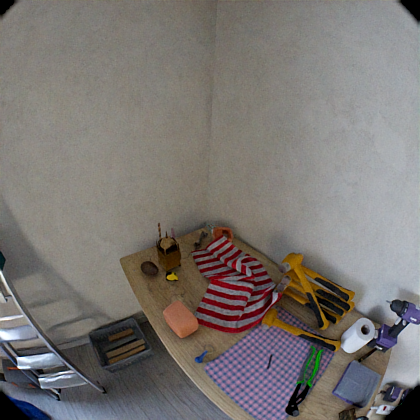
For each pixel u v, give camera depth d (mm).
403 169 272
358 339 262
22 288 448
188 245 861
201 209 1103
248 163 785
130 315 1013
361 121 355
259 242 838
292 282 548
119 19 374
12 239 402
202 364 342
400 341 196
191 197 1015
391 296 311
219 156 927
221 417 447
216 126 887
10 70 171
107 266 794
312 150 532
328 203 526
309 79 445
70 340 700
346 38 252
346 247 486
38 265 518
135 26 437
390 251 337
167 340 407
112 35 405
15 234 413
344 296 387
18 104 282
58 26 218
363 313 410
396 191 307
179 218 1012
